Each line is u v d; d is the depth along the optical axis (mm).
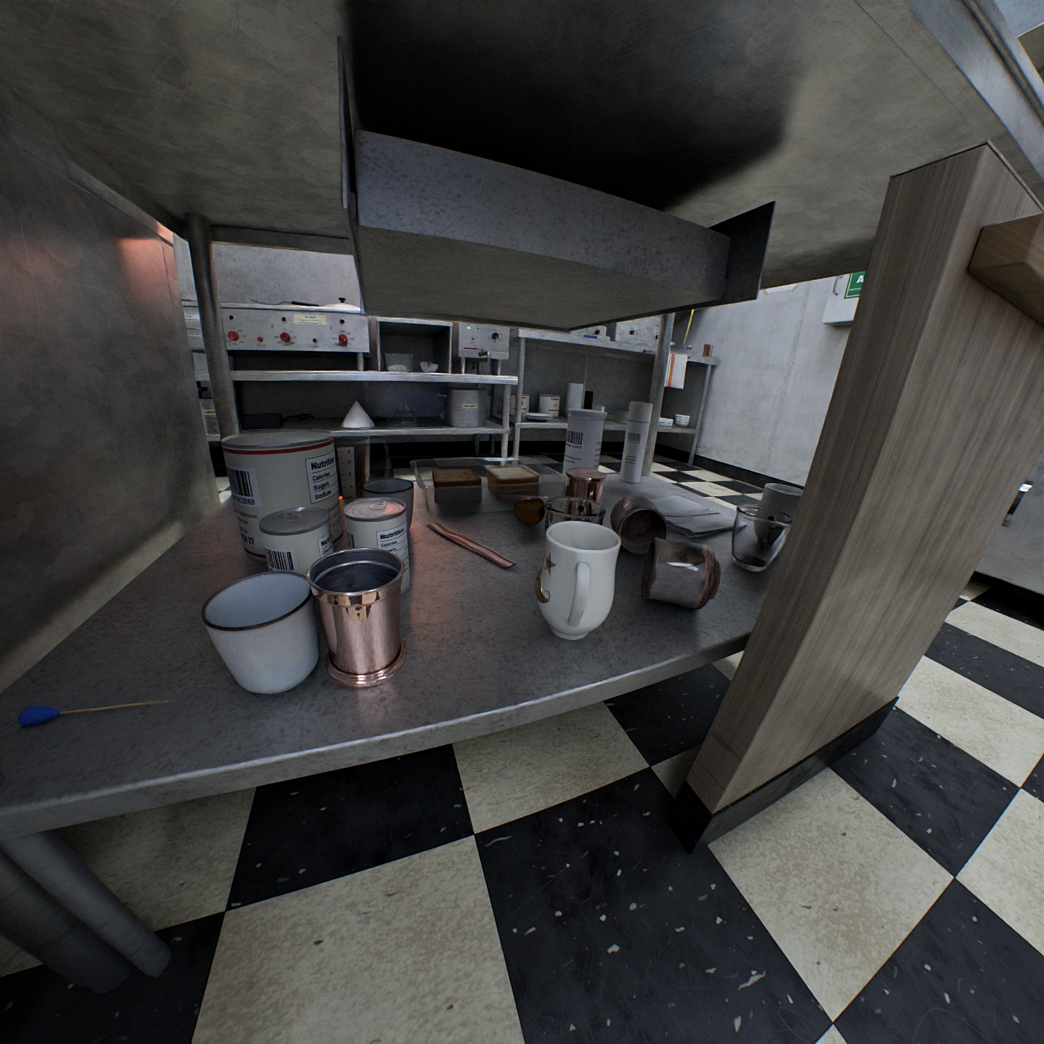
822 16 209
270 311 1526
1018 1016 278
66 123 332
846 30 215
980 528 404
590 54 262
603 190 478
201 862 381
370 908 361
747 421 2489
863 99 268
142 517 510
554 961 329
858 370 242
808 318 2000
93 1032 254
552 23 237
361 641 292
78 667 287
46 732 228
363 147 296
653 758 563
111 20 229
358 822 447
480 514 736
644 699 685
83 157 369
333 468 539
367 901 367
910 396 222
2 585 294
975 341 232
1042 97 238
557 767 546
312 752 245
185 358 656
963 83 212
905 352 214
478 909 369
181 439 634
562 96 310
